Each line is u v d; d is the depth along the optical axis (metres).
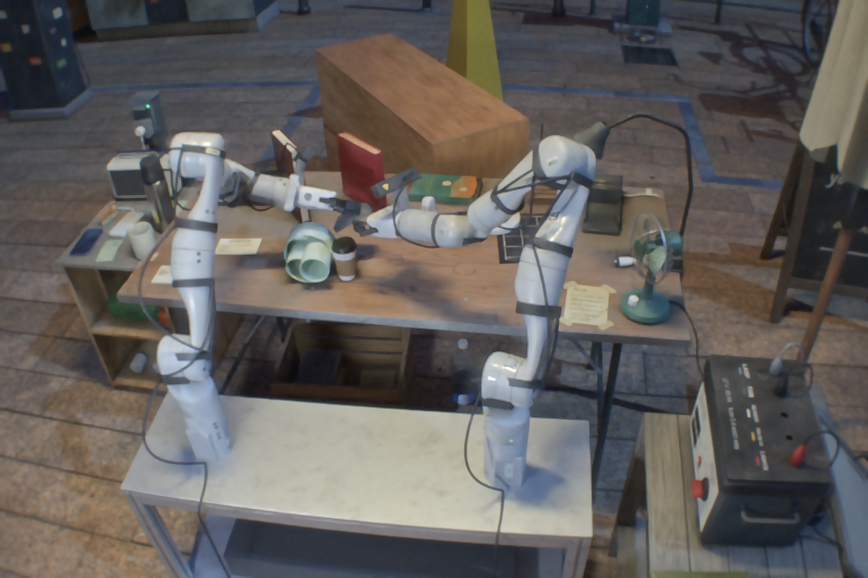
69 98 4.818
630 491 1.801
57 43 4.584
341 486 1.540
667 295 1.779
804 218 2.559
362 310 1.788
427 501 1.500
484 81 3.863
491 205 1.432
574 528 1.426
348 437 1.649
